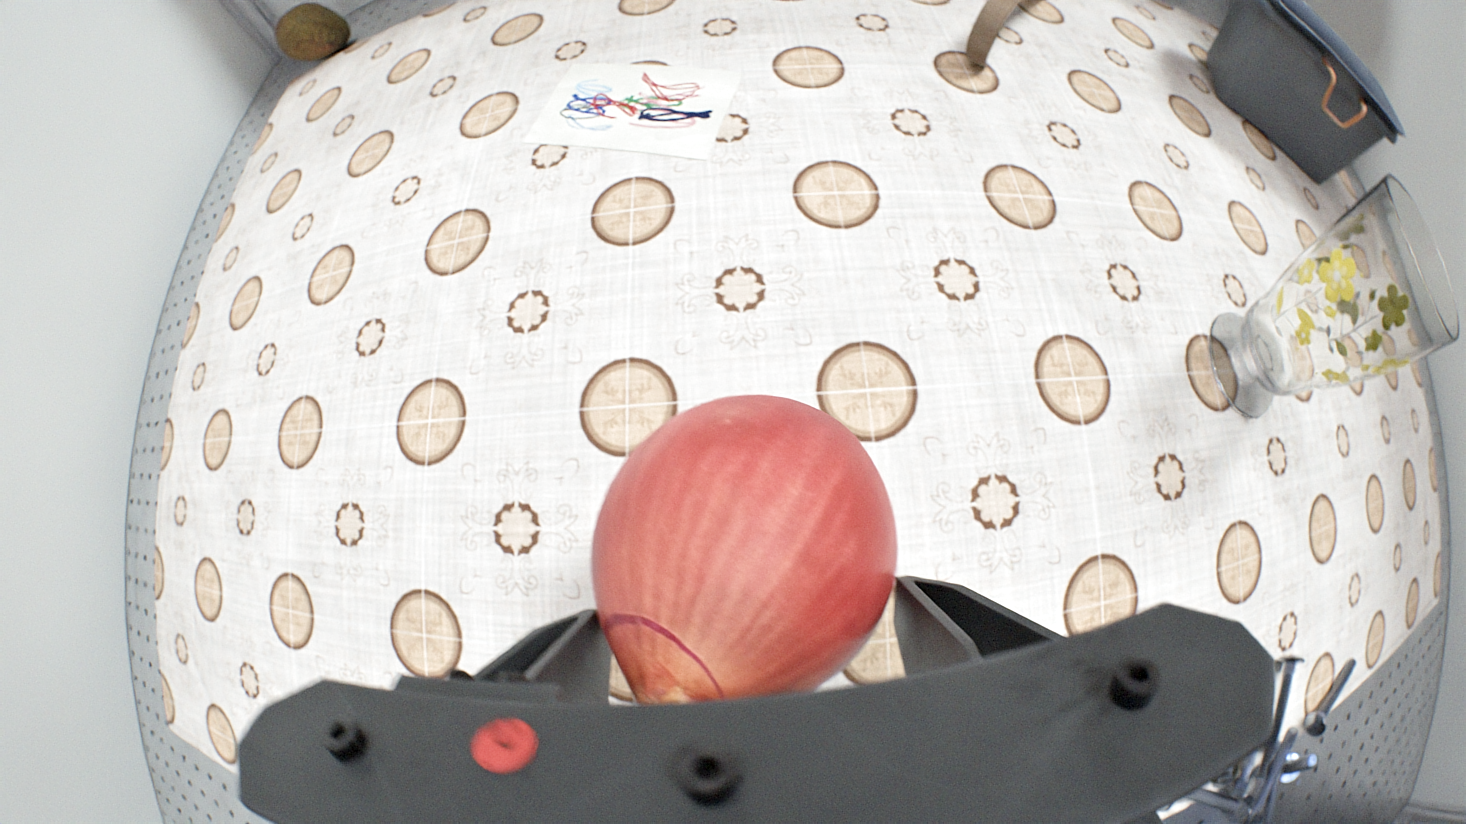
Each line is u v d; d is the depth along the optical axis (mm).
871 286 246
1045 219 247
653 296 256
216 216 343
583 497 234
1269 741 140
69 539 194
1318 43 125
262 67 398
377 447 252
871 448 227
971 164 260
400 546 237
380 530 240
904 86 279
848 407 232
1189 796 150
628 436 239
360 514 243
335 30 356
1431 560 131
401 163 307
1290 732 126
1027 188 253
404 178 302
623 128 287
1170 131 259
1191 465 205
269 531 247
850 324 242
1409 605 133
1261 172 244
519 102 307
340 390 264
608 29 320
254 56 377
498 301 265
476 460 244
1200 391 214
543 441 243
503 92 313
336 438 256
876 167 264
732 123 281
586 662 99
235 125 383
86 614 196
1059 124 264
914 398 230
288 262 300
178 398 288
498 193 286
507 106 308
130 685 225
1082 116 265
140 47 197
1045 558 206
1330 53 120
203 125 332
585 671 97
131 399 287
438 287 273
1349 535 171
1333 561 170
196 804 198
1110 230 242
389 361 264
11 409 133
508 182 287
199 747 212
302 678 222
